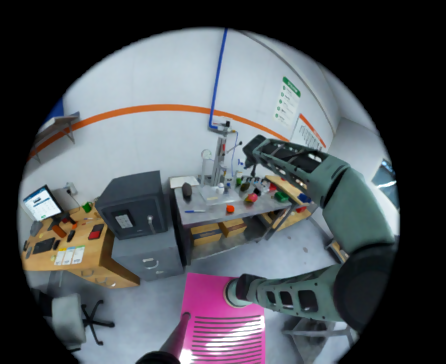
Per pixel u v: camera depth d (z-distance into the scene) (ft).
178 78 1.175
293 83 1.321
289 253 4.975
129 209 1.560
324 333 0.866
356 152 2.396
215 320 1.429
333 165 0.248
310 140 3.501
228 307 1.618
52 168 0.935
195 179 3.215
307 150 0.415
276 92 1.716
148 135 2.037
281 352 1.633
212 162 3.343
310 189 0.407
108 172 2.176
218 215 2.203
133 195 1.462
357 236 0.165
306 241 5.785
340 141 3.253
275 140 0.647
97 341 1.020
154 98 1.395
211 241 4.179
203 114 2.093
